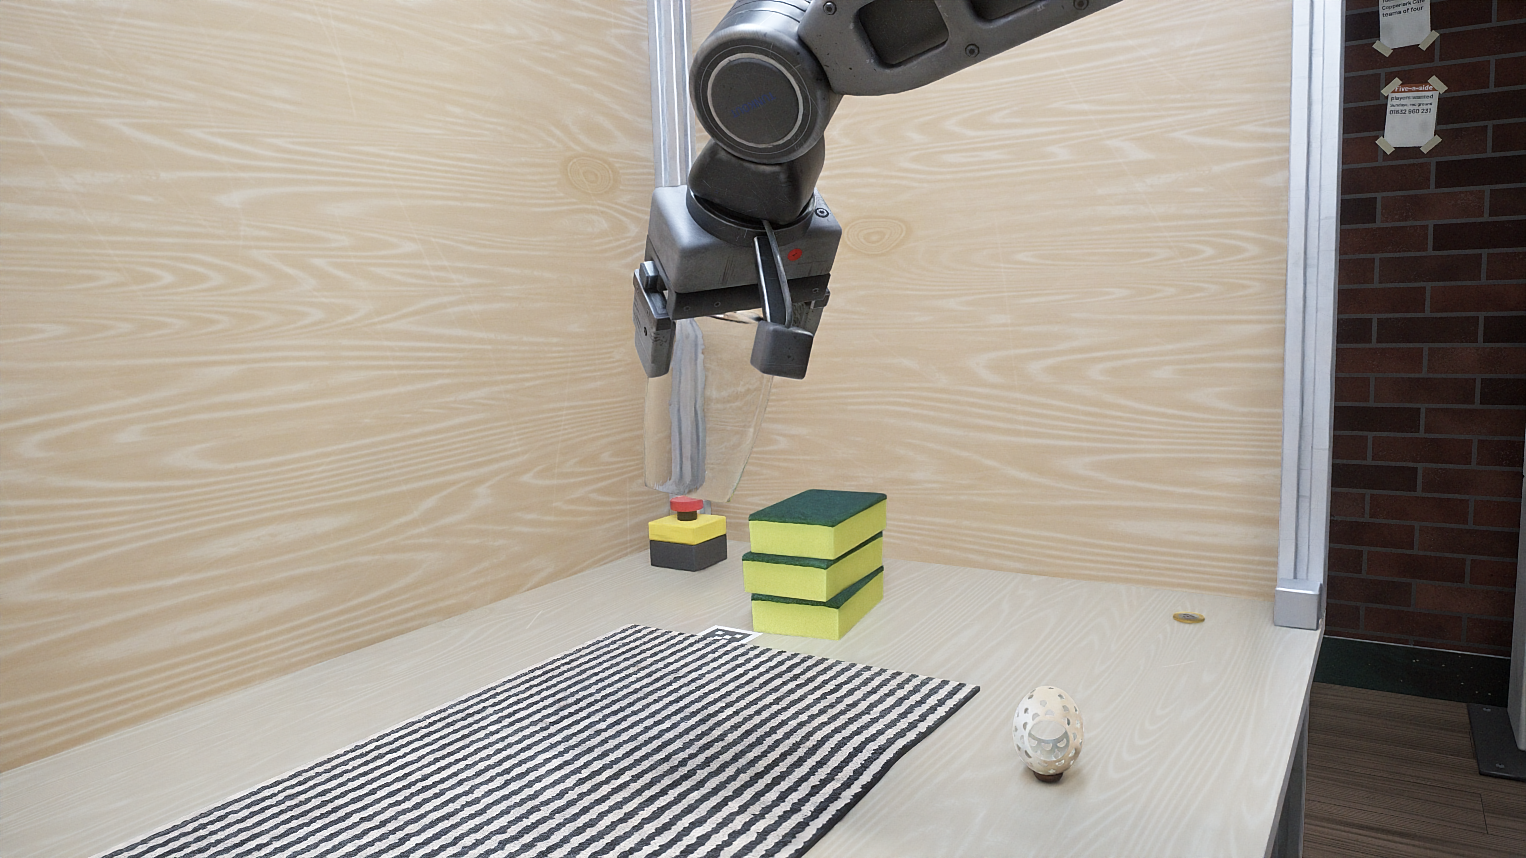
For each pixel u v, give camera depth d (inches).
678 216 21.04
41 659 28.21
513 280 42.85
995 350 43.74
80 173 28.58
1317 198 35.43
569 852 22.33
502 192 42.13
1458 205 94.23
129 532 30.12
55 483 28.37
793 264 22.00
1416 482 98.85
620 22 47.91
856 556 38.49
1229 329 38.61
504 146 42.12
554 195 44.70
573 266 45.90
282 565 34.40
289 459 34.47
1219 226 38.35
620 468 49.21
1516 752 86.54
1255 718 28.39
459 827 23.58
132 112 29.70
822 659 34.05
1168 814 23.33
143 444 30.38
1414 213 96.18
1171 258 39.42
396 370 38.04
